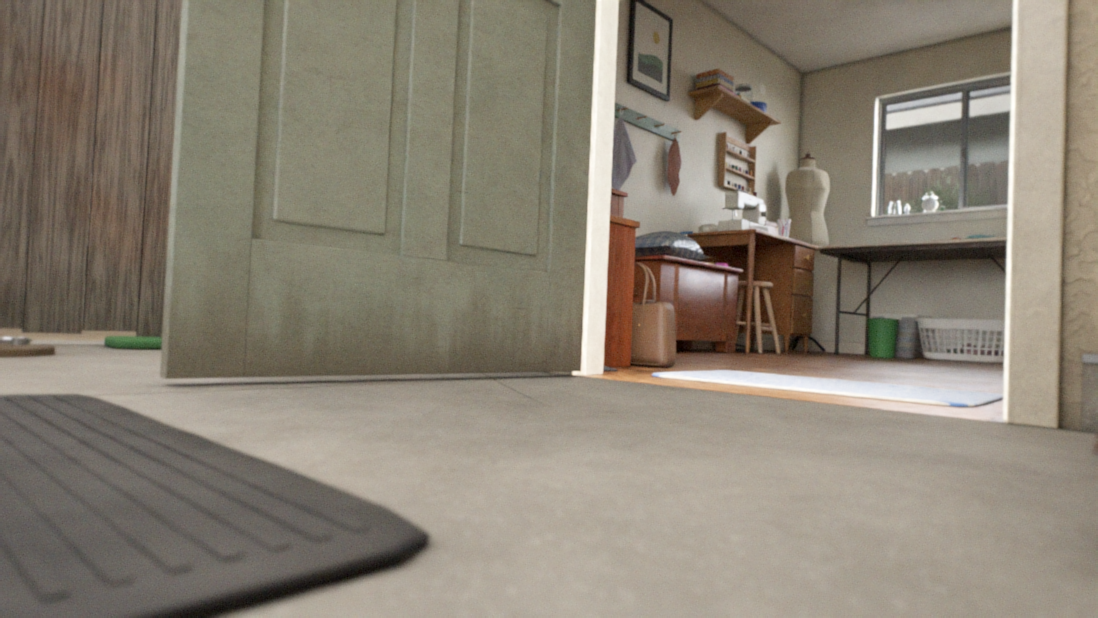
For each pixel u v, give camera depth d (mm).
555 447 672
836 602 310
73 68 2014
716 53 4730
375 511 391
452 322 1386
